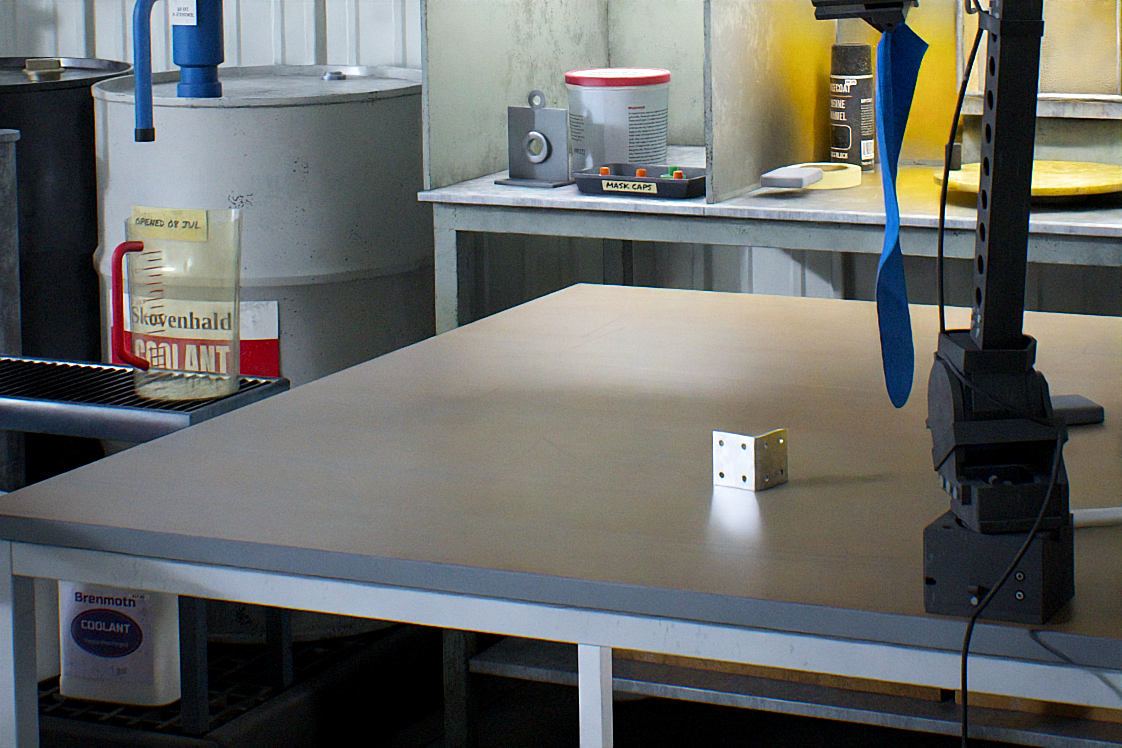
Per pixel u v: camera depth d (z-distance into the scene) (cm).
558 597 231.4
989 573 216.9
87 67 521.2
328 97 446.7
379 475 267.5
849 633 220.7
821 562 234.1
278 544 242.8
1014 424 219.0
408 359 324.0
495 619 235.2
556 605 232.7
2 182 453.8
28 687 258.8
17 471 457.6
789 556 236.2
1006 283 218.9
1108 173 404.2
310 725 426.7
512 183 429.0
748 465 259.1
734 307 354.2
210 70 452.1
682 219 408.2
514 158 433.3
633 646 229.9
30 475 478.5
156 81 490.3
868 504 253.3
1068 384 304.0
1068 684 214.4
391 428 287.9
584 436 282.7
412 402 300.4
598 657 371.9
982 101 436.0
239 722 411.6
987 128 217.6
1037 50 213.9
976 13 436.6
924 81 443.6
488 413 294.3
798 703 406.6
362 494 260.2
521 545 241.2
